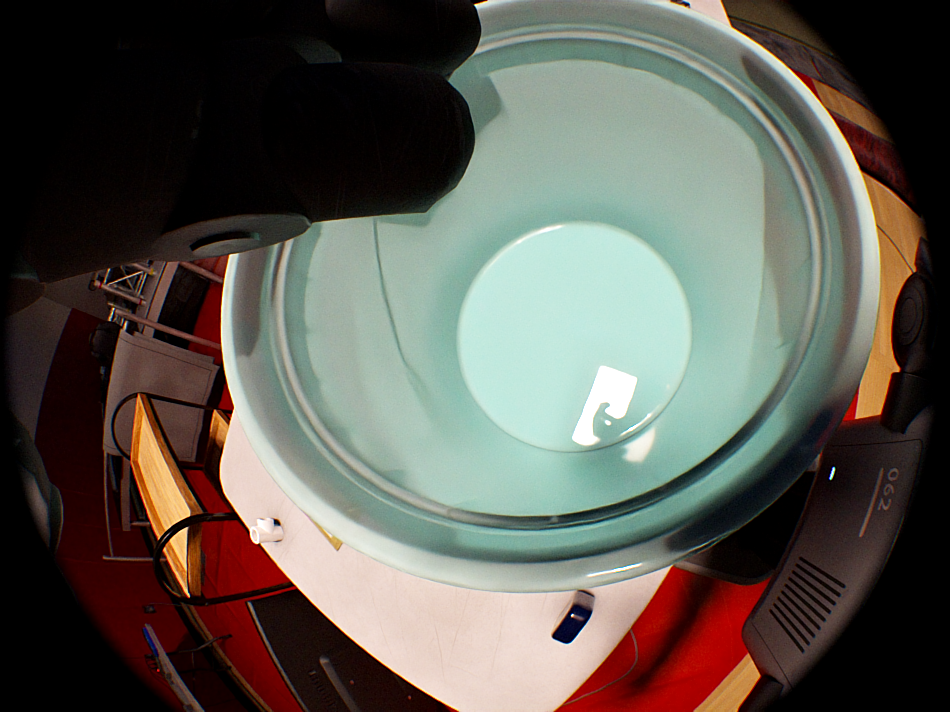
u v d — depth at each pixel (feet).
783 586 0.559
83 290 17.953
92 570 3.597
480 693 0.892
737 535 1.782
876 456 0.376
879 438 0.387
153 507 1.969
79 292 17.486
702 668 1.846
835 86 2.079
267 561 4.579
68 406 8.614
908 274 1.503
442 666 0.991
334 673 2.110
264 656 4.129
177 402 2.940
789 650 0.304
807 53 2.296
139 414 2.430
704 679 1.751
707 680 1.723
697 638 2.066
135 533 6.984
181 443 5.138
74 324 15.252
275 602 2.298
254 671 4.142
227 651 4.633
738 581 1.640
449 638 1.027
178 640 4.337
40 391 6.866
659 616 2.374
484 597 1.037
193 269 6.043
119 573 4.675
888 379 1.665
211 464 3.383
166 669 2.147
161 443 1.947
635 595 0.841
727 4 3.368
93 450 8.387
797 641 0.301
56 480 4.739
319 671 2.040
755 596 1.942
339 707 1.804
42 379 7.565
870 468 0.388
